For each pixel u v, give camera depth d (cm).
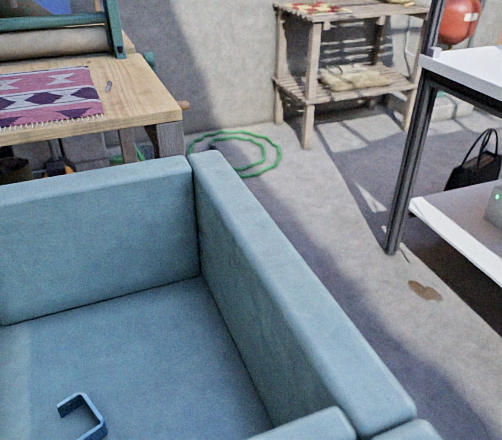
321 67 291.4
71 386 68.0
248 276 57.5
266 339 56.1
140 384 68.3
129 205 73.6
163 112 78.7
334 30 280.7
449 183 208.2
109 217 73.4
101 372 70.1
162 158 77.0
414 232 197.9
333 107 311.6
